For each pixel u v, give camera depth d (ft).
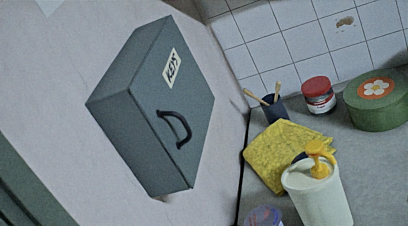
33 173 1.539
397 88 3.240
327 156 2.325
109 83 2.073
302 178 2.559
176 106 2.300
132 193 2.171
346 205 2.605
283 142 3.619
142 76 2.044
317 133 3.574
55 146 1.748
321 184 2.418
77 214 1.751
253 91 4.331
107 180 2.011
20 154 1.556
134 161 2.168
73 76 1.989
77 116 1.938
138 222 2.144
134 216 2.128
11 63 1.635
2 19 1.644
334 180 2.439
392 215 2.624
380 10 3.620
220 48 4.144
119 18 2.546
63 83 1.907
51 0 1.973
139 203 2.203
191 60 2.687
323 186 2.424
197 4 3.919
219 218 3.085
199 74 2.747
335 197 2.507
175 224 2.481
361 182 2.978
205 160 3.144
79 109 1.965
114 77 2.111
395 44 3.776
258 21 3.887
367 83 3.471
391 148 3.102
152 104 2.059
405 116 3.225
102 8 2.395
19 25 1.731
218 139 3.505
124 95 1.936
